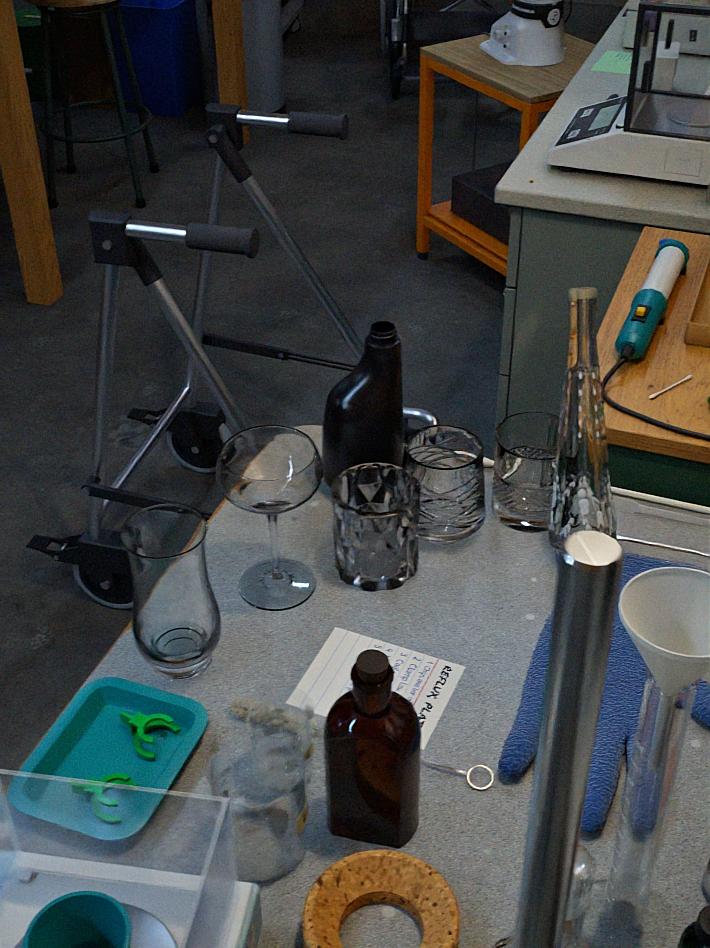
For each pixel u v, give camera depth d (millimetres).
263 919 863
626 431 1313
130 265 1736
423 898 853
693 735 995
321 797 949
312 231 3486
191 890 817
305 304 3132
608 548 237
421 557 1182
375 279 3240
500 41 2931
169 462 2573
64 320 3080
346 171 3840
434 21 4091
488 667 1061
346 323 2240
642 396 1366
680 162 1817
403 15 4062
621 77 2258
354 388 1191
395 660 1068
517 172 1900
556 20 2831
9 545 2357
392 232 3474
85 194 3720
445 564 1173
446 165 3869
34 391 2809
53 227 3530
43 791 955
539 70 2848
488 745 989
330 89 4467
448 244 3406
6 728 1977
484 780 961
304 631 1100
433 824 927
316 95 4417
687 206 1789
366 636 1093
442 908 839
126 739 997
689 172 1820
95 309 3125
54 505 2458
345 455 1211
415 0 4591
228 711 1023
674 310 1526
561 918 303
